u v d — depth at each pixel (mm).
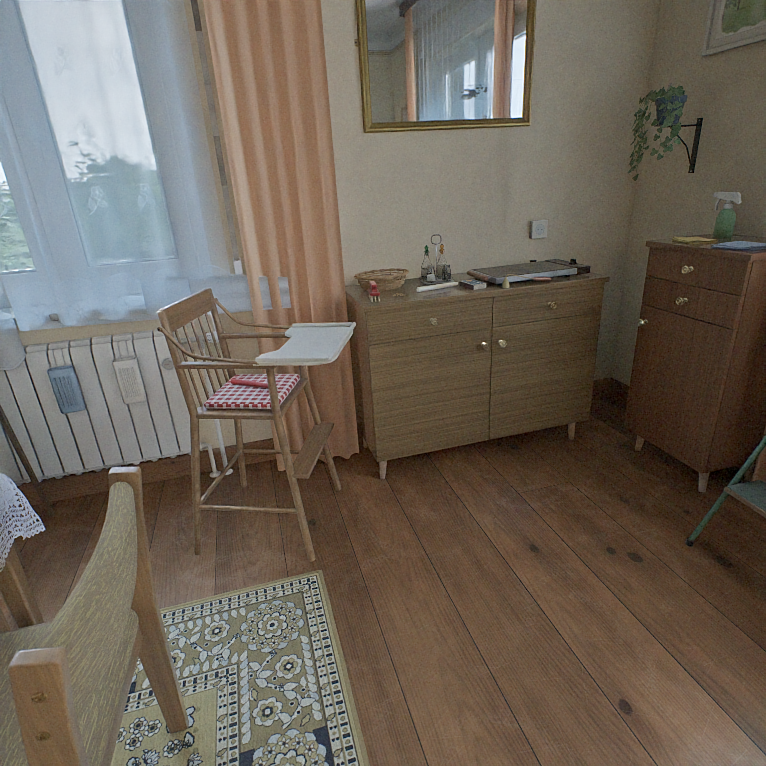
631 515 1960
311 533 1971
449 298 1987
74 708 654
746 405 1910
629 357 2786
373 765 1180
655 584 1634
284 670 1417
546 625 1513
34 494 2257
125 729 1288
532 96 2248
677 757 1159
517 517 1988
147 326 2149
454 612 1577
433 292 2067
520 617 1545
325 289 2137
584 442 2494
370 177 2182
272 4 1731
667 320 2024
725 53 2005
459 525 1964
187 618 1609
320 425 2061
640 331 2174
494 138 2269
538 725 1243
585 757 1170
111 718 887
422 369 2081
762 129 1914
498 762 1171
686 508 1979
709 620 1496
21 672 592
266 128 1858
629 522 1922
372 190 2203
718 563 1703
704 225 2214
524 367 2219
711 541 1802
